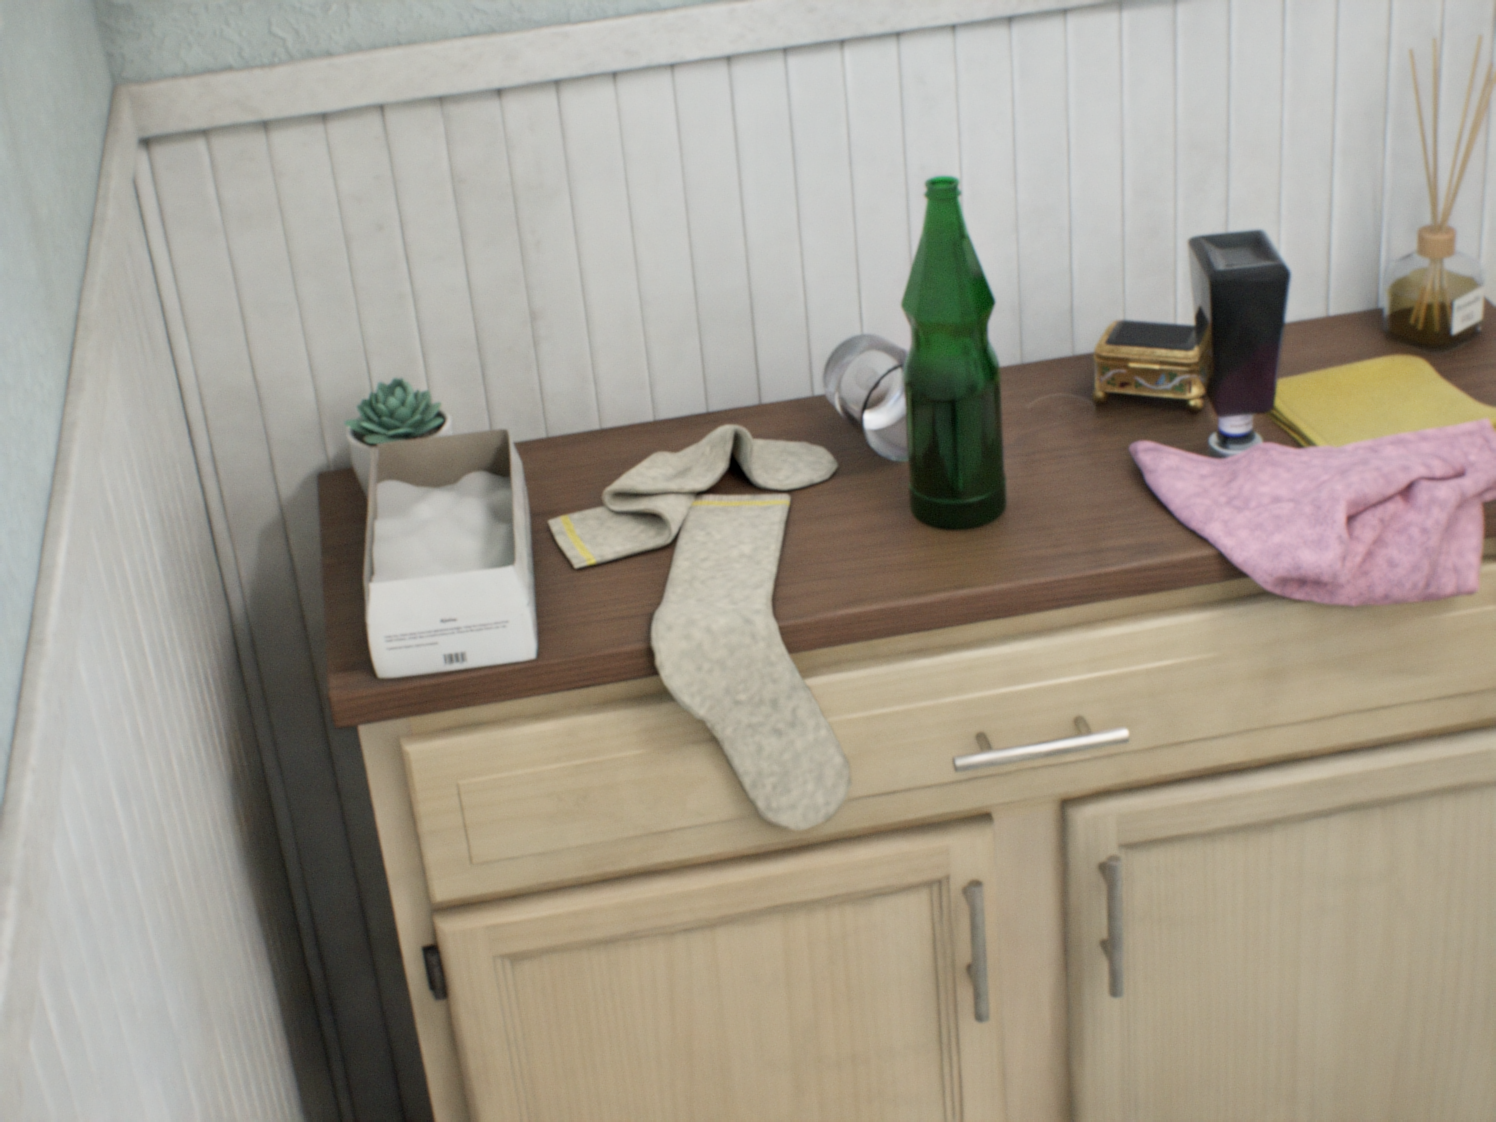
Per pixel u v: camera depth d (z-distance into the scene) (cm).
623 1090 197.4
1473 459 188.2
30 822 103.5
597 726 180.0
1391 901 201.6
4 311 124.3
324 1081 229.0
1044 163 203.9
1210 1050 206.1
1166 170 206.1
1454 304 202.8
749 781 182.4
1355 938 202.9
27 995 97.3
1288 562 177.9
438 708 175.9
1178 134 204.9
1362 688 189.6
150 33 186.5
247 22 187.3
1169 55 201.3
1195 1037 205.1
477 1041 191.4
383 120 193.0
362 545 192.8
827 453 198.2
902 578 181.1
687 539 187.9
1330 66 204.2
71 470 131.1
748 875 188.4
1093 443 196.8
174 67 188.0
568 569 186.6
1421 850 199.6
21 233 133.5
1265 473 183.8
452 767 179.4
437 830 181.9
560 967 190.6
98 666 136.7
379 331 201.0
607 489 192.2
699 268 203.2
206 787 176.0
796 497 193.3
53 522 125.9
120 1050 123.7
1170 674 186.0
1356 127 207.2
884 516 189.5
